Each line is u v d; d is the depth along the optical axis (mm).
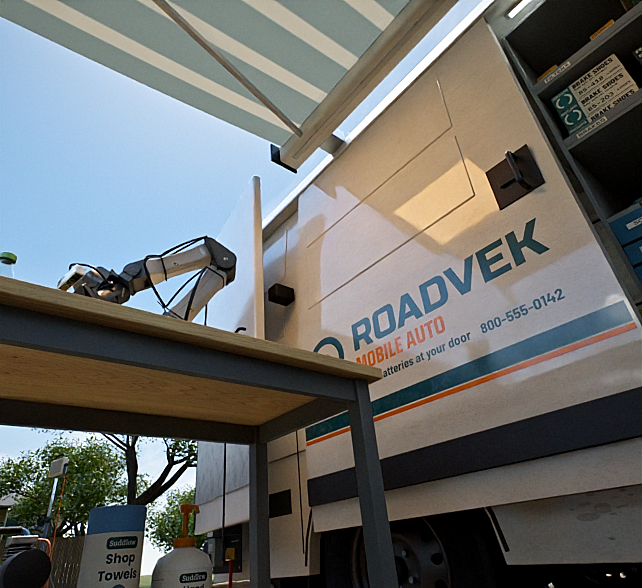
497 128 1518
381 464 1484
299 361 1034
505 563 1264
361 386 1161
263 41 1950
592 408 1038
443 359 1410
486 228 1416
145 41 1862
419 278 1584
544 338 1175
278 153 2563
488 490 1197
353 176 2175
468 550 1274
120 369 988
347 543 1650
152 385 1089
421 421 1413
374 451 1084
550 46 1846
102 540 882
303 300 2160
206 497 2129
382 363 1614
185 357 885
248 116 2303
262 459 1438
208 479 2155
